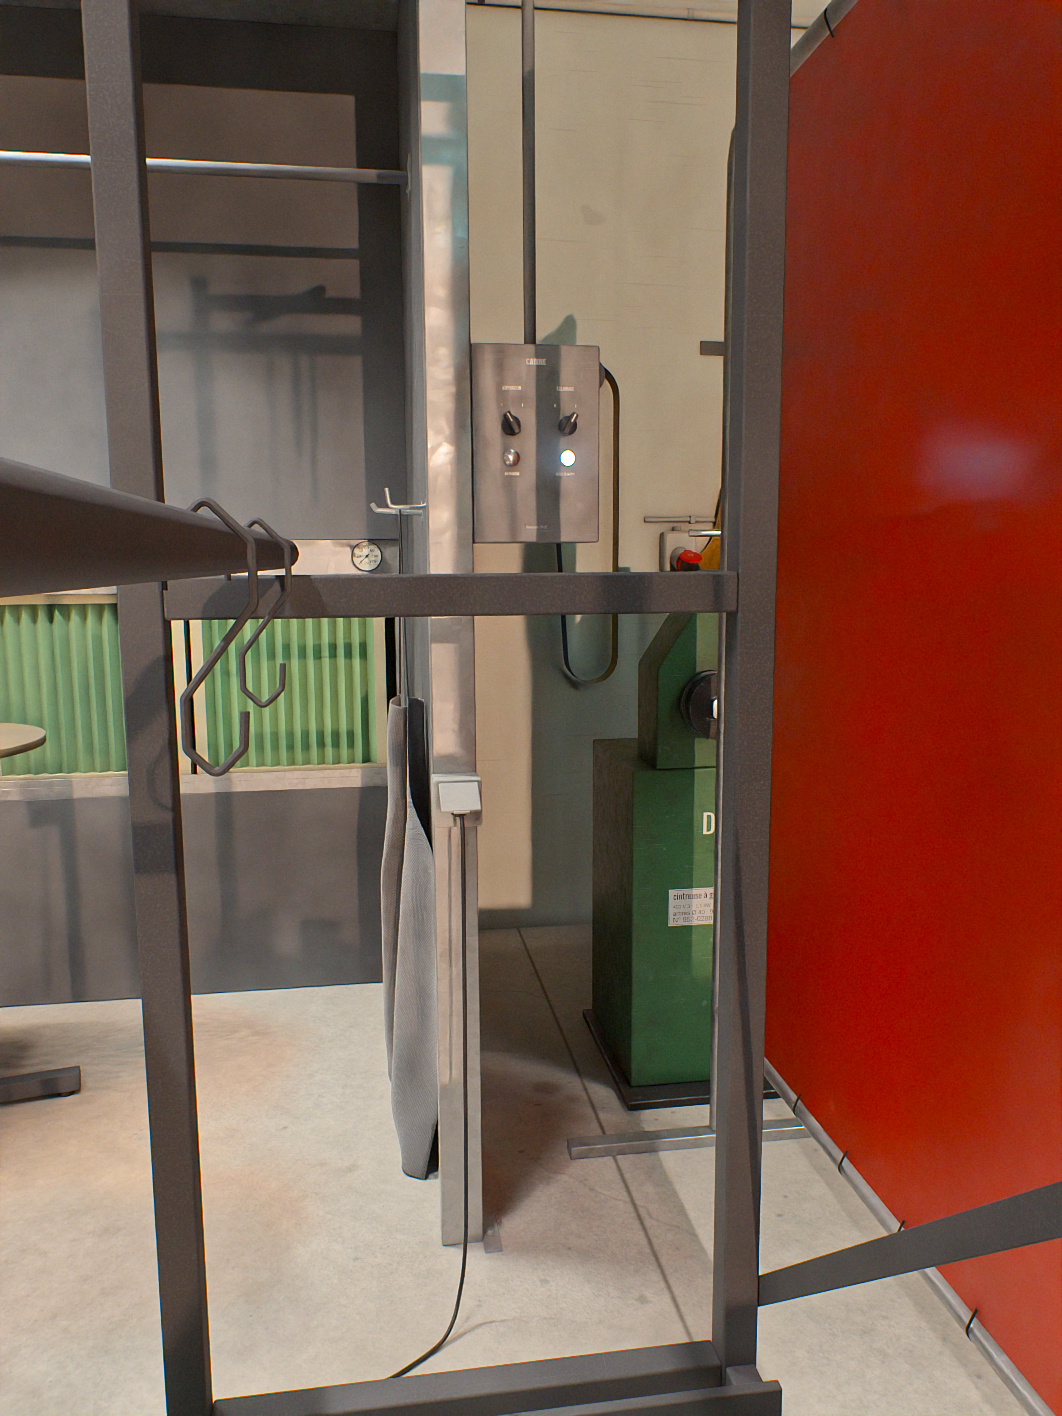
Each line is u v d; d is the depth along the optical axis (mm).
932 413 1248
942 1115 1269
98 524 215
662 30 3062
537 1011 2746
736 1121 983
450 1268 1752
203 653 2774
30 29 2488
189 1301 926
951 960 1240
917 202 1268
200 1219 936
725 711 956
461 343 1608
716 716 2103
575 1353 1562
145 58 2534
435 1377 1002
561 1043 2563
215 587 847
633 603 901
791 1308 1653
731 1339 1014
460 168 1573
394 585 868
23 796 2735
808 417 1592
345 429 2721
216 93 2568
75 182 2547
